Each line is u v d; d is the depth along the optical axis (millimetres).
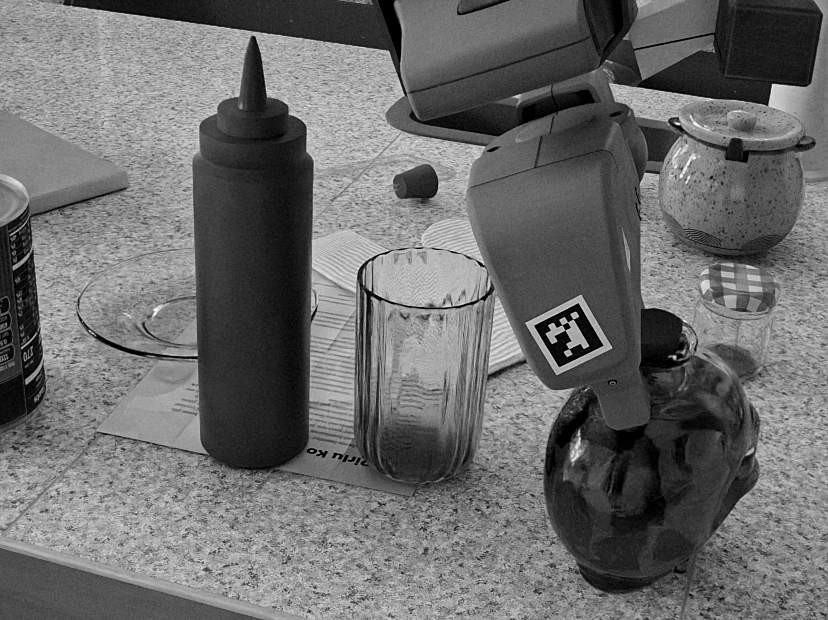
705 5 467
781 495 642
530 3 422
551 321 434
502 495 630
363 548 588
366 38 1574
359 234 891
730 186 849
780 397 727
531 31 410
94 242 857
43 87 1130
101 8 1667
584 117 504
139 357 727
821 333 798
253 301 590
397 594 561
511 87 416
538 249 428
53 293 790
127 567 566
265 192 566
